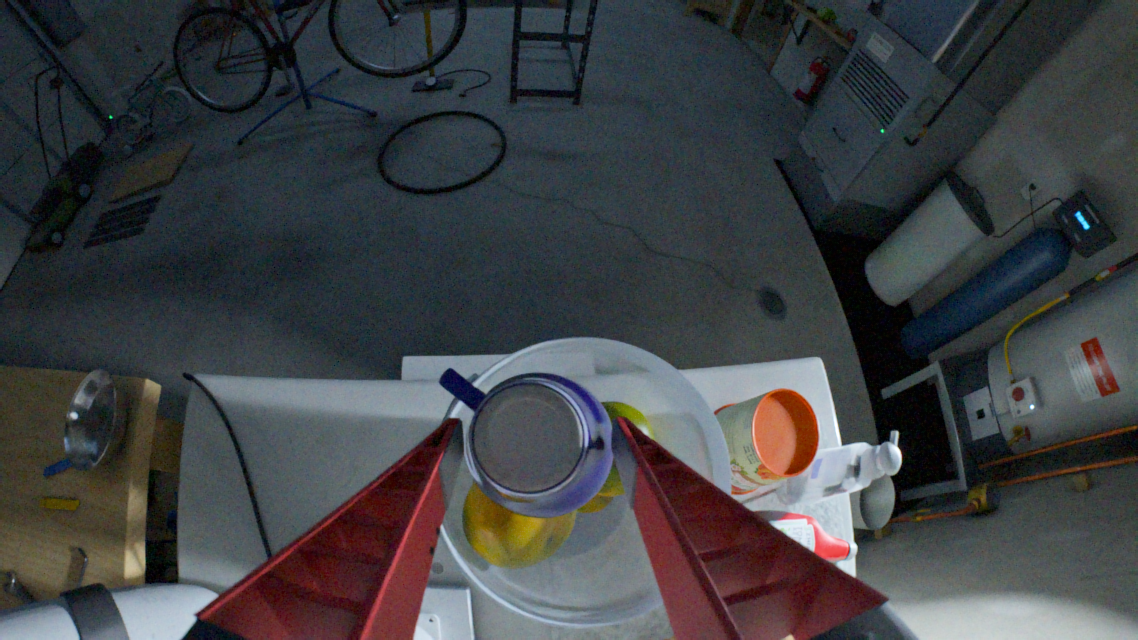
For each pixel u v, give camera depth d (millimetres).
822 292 1681
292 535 326
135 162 1636
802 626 54
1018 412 680
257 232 1462
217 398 376
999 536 485
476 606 329
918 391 1503
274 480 350
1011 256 881
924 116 1003
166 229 1404
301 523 336
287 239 1463
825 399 483
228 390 385
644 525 95
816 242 1837
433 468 99
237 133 1792
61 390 260
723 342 1482
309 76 2116
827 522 396
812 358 515
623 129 2009
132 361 1059
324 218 1532
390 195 1622
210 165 1646
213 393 378
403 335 1343
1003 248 1043
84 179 1369
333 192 1605
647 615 338
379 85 2049
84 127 1489
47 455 213
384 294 1404
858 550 999
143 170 1559
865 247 1914
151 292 1229
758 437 332
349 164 1696
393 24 1258
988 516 632
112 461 252
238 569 286
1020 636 190
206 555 280
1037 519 427
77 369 941
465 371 467
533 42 2456
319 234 1492
